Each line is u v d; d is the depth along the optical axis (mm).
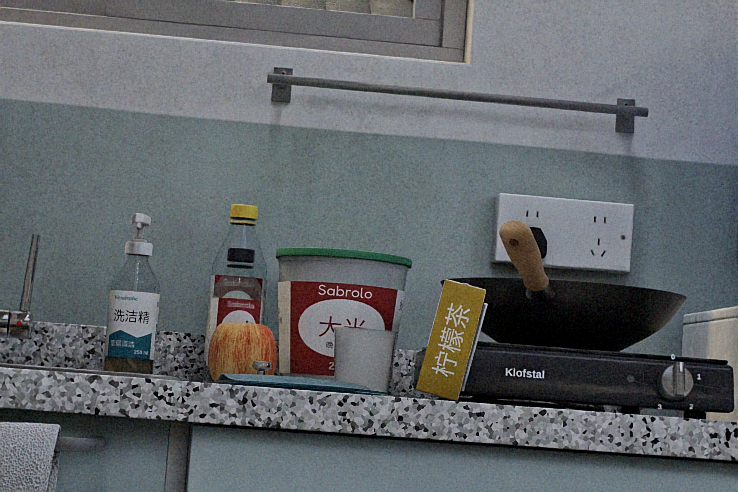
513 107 2034
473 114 2029
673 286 2033
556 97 2041
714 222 2045
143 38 2000
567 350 1559
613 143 2042
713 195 2048
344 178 2007
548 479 1436
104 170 1981
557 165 2033
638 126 2047
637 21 2059
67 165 1977
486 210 2020
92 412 1385
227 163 1995
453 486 1427
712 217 2045
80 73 1989
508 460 1434
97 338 1944
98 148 1982
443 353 1462
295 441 1418
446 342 1462
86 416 1424
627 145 2043
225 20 2078
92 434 1423
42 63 1985
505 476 1432
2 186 1968
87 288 1966
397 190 2012
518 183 2026
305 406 1402
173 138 1992
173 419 1391
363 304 1798
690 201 2044
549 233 1990
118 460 1423
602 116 2044
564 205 1994
